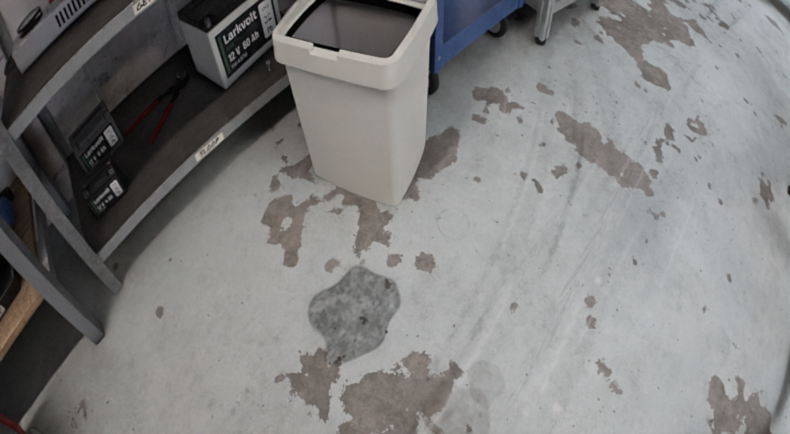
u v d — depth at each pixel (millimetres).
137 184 895
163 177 900
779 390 703
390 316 866
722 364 764
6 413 695
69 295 720
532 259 922
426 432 754
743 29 1529
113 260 943
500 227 964
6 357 779
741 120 1167
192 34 955
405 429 758
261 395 789
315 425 762
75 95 918
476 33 1095
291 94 1202
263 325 861
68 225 692
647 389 762
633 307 854
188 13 920
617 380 778
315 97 815
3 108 514
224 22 927
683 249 919
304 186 1034
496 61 1252
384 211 992
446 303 879
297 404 782
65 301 691
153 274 922
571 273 902
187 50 1155
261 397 787
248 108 1004
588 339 826
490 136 1098
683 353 790
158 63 1133
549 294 880
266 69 1065
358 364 821
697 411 722
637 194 1003
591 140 1092
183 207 1018
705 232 940
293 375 810
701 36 1423
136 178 905
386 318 864
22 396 730
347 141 875
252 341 844
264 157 1086
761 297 834
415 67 790
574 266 910
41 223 740
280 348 837
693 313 834
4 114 501
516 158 1061
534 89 1189
